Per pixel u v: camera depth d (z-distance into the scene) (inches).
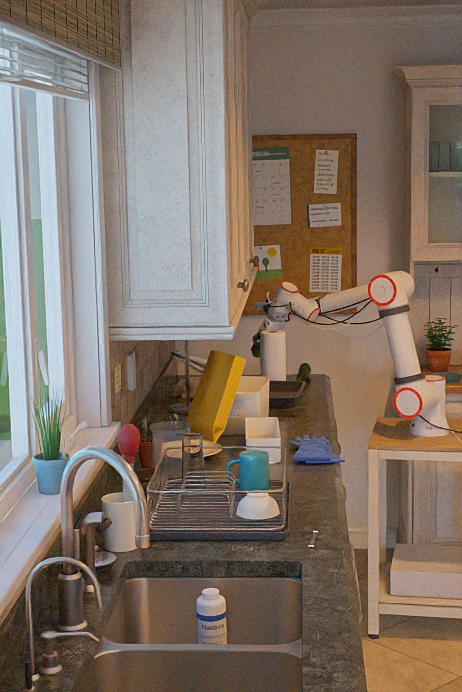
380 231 207.12
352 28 201.56
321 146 204.94
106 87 124.09
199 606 102.77
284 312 184.12
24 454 105.94
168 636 107.83
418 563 179.56
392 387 211.49
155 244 126.36
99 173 122.35
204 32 122.46
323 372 211.76
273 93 204.33
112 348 131.52
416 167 193.54
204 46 122.68
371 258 207.97
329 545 109.96
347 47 202.38
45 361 106.56
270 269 208.85
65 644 88.94
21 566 83.98
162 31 122.72
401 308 170.64
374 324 209.84
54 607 96.21
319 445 143.99
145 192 125.52
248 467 123.60
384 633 178.28
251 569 106.42
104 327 124.53
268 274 209.02
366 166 205.44
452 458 169.52
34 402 106.00
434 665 167.05
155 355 169.30
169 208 125.65
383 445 171.11
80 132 120.94
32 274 105.67
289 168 205.84
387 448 171.03
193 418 149.62
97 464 113.82
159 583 107.25
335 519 117.63
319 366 211.62
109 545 109.24
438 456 169.86
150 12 122.48
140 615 107.39
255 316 210.81
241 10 162.32
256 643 107.44
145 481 132.46
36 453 106.66
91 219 122.32
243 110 162.83
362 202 206.48
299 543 110.67
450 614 173.32
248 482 123.87
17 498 99.48
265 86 204.21
